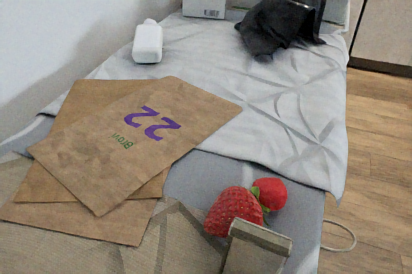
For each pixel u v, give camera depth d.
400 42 2.162
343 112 0.393
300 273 0.228
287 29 0.511
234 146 0.334
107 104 0.389
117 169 0.302
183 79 0.444
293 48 0.527
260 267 0.189
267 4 0.524
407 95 2.117
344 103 0.415
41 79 0.451
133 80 0.436
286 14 0.506
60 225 0.256
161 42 0.481
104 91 0.412
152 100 0.394
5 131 0.414
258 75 0.454
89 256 0.236
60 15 0.456
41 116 0.374
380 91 2.152
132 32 0.645
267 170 0.308
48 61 0.456
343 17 0.634
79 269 0.228
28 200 0.272
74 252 0.239
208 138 0.344
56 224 0.256
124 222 0.259
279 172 0.303
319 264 1.181
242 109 0.385
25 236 0.249
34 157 0.312
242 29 0.535
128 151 0.323
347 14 0.706
